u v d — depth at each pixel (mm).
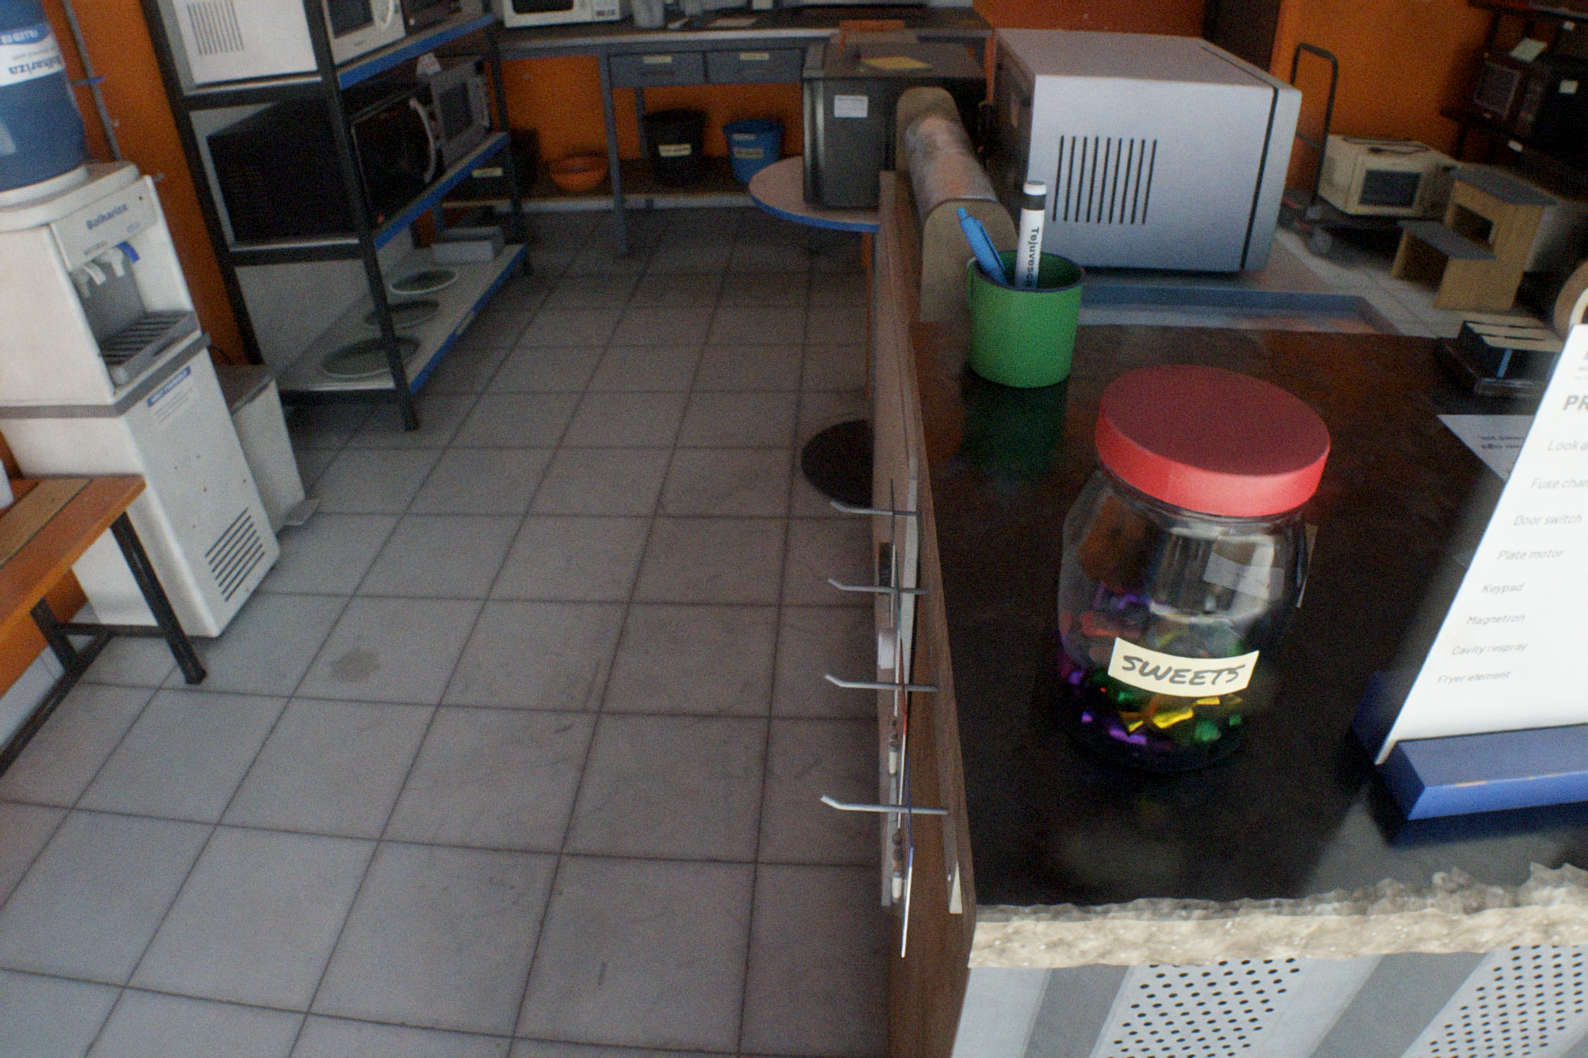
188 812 1595
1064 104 1151
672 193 3699
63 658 1844
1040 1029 545
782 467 2480
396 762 1697
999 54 1468
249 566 2058
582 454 2562
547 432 2665
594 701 1819
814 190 1856
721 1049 1262
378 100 2475
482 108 3181
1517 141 3294
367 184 2343
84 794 1622
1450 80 3738
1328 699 438
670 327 3222
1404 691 394
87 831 1553
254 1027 1273
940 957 667
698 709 1797
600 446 2593
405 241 3556
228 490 1974
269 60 2172
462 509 2365
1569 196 3298
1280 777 402
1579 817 371
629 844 1550
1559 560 332
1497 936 355
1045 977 518
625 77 3404
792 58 3338
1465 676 367
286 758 1703
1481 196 3200
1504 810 377
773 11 3516
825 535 2235
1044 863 374
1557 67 3120
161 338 1700
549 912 1445
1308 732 422
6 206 1448
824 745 1717
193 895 1454
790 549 2195
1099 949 366
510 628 1996
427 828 1576
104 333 1704
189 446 1838
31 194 1469
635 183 3841
